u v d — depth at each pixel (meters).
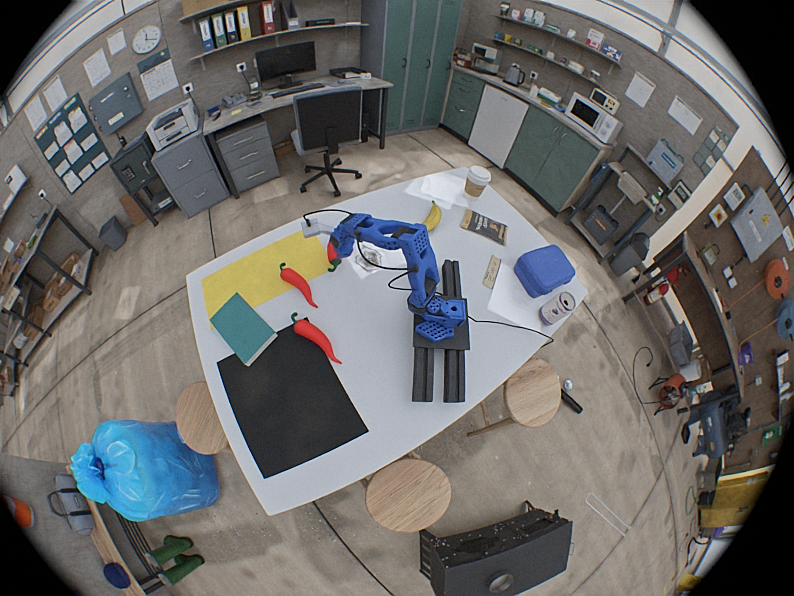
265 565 0.661
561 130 1.362
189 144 1.223
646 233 1.371
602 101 1.003
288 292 0.629
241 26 0.811
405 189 0.845
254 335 0.542
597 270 1.696
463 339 0.544
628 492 0.770
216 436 0.660
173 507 0.489
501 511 0.882
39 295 0.943
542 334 0.602
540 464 1.002
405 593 0.627
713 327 0.783
